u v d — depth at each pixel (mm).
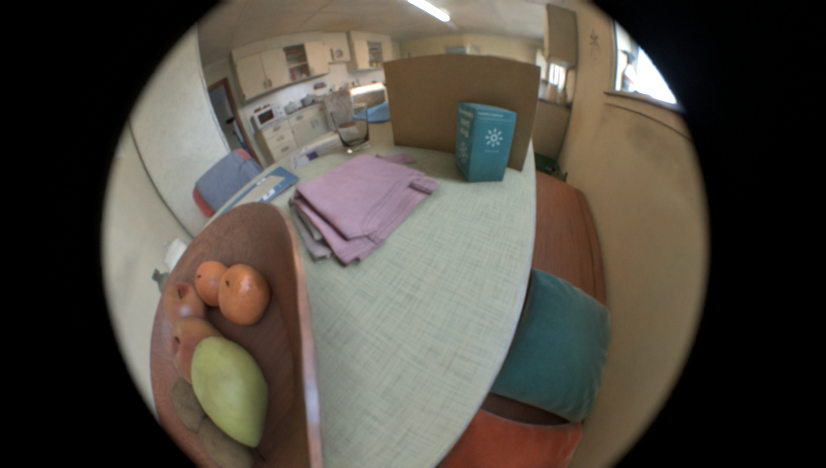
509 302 125
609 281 329
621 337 172
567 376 172
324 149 426
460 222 187
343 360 109
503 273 143
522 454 98
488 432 166
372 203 208
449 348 110
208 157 474
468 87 194
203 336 61
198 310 87
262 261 140
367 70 2663
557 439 92
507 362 257
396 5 831
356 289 148
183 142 271
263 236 137
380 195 214
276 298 130
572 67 517
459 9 852
